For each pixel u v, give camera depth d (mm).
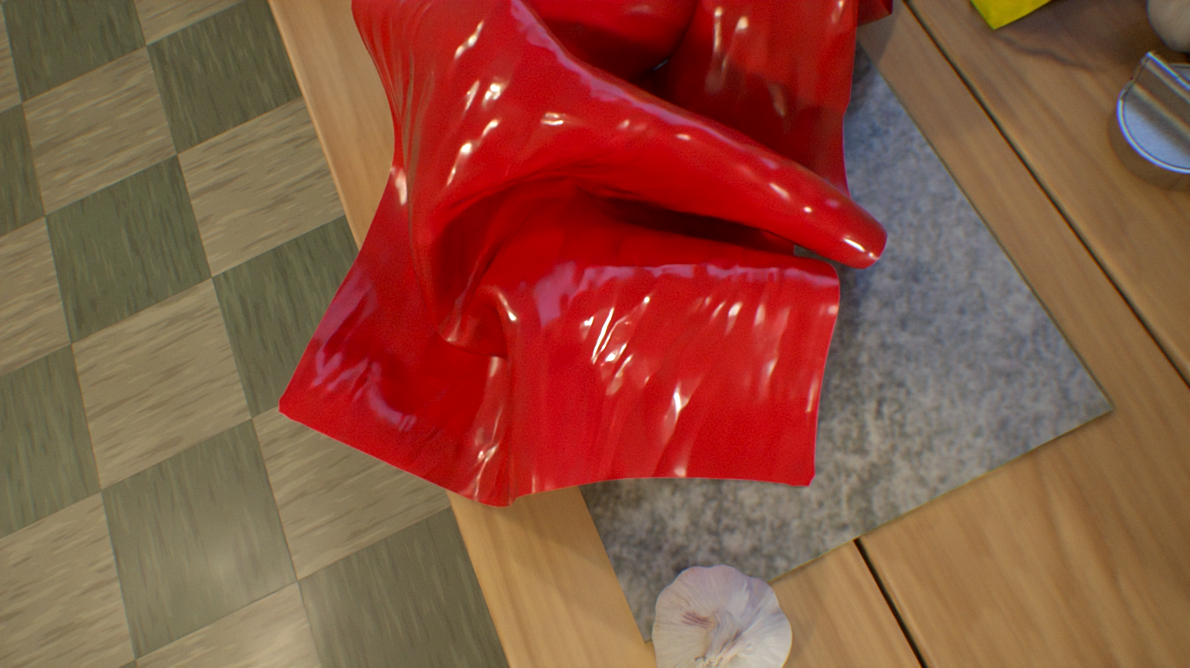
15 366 1586
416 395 477
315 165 1652
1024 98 497
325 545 1396
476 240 454
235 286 1583
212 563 1411
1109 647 397
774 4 466
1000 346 447
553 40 410
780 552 427
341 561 1384
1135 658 394
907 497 428
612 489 448
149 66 1790
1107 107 488
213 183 1668
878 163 492
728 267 424
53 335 1598
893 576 419
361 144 546
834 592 420
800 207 421
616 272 417
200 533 1431
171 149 1709
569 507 451
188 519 1442
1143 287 451
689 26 484
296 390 474
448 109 418
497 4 414
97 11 1862
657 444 436
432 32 430
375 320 495
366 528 1397
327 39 578
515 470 403
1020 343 447
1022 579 411
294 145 1674
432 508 1395
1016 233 470
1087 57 501
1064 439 430
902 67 514
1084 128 486
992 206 477
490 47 410
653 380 433
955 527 423
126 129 1741
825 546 425
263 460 1460
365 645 1335
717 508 438
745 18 471
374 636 1337
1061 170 479
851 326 461
